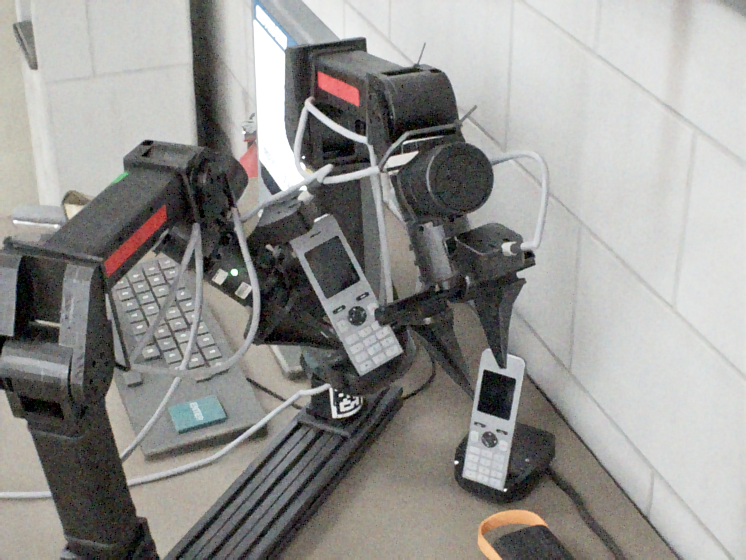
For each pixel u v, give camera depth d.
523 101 1.732
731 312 1.374
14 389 1.136
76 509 1.239
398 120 1.273
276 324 1.359
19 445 1.723
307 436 1.682
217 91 3.263
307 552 1.558
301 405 1.796
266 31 1.857
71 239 1.157
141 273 2.031
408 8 2.040
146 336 1.204
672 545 1.571
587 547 1.566
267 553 1.516
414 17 2.024
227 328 1.951
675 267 1.460
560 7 1.598
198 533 1.535
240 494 1.589
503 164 1.822
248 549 1.514
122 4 2.967
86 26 2.963
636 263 1.536
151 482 1.662
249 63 2.945
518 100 1.745
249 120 2.547
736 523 1.434
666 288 1.485
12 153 3.447
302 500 1.580
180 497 1.639
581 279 1.668
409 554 1.556
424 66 1.327
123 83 3.050
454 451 1.715
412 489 1.652
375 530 1.590
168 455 1.704
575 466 1.690
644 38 1.438
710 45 1.328
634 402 1.597
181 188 1.292
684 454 1.510
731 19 1.288
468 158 1.231
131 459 1.700
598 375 1.671
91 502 1.224
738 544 1.438
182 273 1.265
